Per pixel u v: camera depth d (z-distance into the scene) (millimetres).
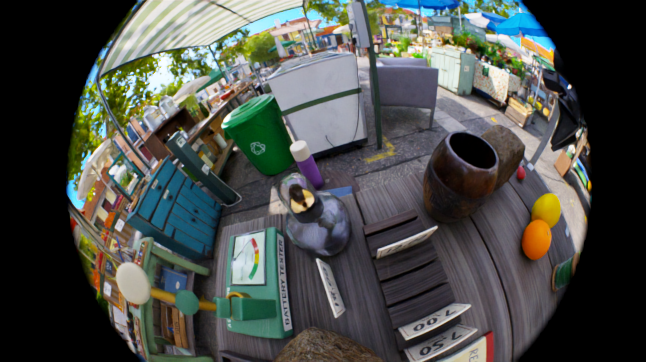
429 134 1428
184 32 859
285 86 928
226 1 750
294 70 857
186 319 503
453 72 1702
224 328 127
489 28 1159
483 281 100
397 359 79
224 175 1909
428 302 101
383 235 163
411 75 1095
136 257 431
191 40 1257
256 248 180
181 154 901
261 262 166
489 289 89
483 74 1373
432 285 111
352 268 170
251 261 169
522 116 954
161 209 690
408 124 1621
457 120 1481
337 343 87
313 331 93
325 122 1204
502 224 130
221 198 1375
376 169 1300
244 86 2645
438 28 5216
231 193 1453
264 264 161
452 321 76
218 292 171
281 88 932
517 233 107
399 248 138
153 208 617
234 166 1980
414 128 1549
